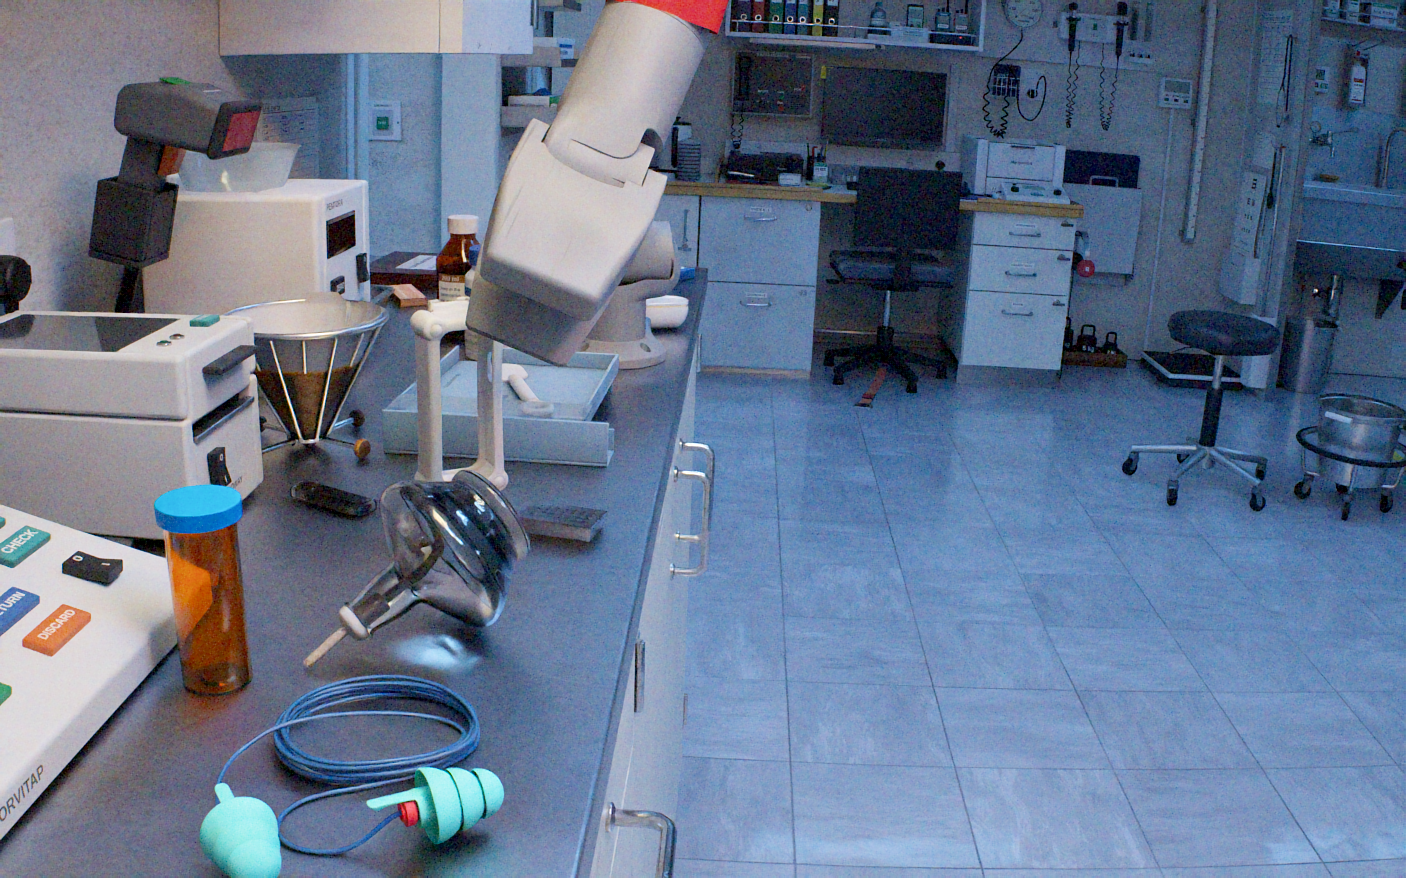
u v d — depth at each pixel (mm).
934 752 2207
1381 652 2622
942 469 3785
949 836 1954
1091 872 1859
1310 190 4681
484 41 1322
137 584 591
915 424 4244
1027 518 3400
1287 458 4054
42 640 512
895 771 2142
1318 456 3568
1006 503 3512
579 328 670
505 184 605
